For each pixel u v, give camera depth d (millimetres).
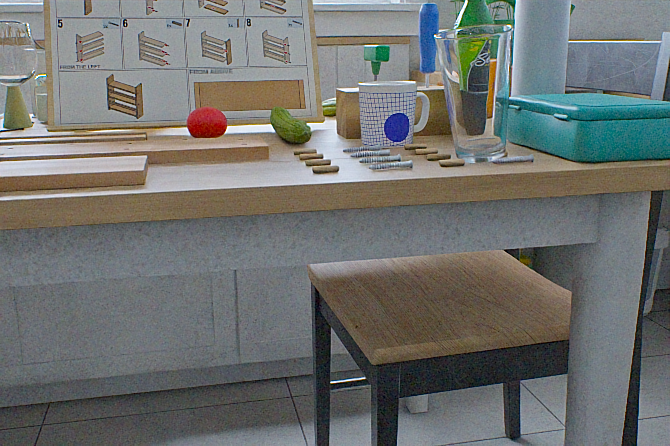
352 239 823
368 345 1060
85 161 796
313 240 813
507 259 1456
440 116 1093
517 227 864
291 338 1892
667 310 2409
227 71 1187
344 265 1422
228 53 1192
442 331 1095
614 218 878
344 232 819
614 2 2316
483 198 785
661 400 1811
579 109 830
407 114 968
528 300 1232
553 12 1045
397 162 862
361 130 996
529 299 1237
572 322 966
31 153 859
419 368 1076
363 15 2144
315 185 742
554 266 2317
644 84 1136
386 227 828
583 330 939
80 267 765
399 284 1326
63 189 726
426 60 1096
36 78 1316
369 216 820
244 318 1848
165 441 1651
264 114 1189
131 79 1155
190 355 1841
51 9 1146
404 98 958
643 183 823
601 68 1257
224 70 1186
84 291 1750
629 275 902
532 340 1108
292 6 1225
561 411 1763
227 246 794
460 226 848
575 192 807
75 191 715
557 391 1863
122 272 776
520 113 969
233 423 1726
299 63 1213
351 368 1997
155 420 1743
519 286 1311
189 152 879
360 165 844
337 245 821
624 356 933
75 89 1135
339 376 1961
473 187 780
